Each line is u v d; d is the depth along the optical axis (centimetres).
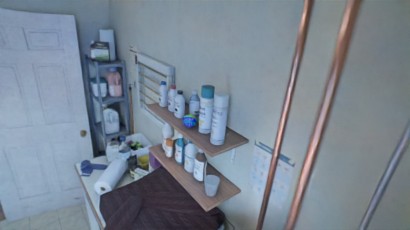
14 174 226.1
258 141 110.2
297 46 57.7
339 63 39.0
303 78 86.7
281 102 96.2
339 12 72.4
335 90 40.9
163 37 160.2
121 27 216.3
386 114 68.1
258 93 104.7
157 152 153.2
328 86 41.0
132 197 145.4
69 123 226.4
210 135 115.4
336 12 73.1
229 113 122.6
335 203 86.2
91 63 215.4
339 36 38.0
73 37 199.4
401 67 63.4
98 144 271.6
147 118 211.1
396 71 64.3
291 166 98.6
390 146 68.9
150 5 165.5
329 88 41.0
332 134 82.3
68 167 243.8
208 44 124.8
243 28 104.1
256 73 103.4
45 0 198.8
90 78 235.7
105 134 234.5
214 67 124.7
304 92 87.5
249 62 105.2
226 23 111.6
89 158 248.7
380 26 65.1
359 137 75.3
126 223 129.0
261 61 100.0
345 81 75.4
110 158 198.9
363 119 73.3
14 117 206.0
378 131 70.6
